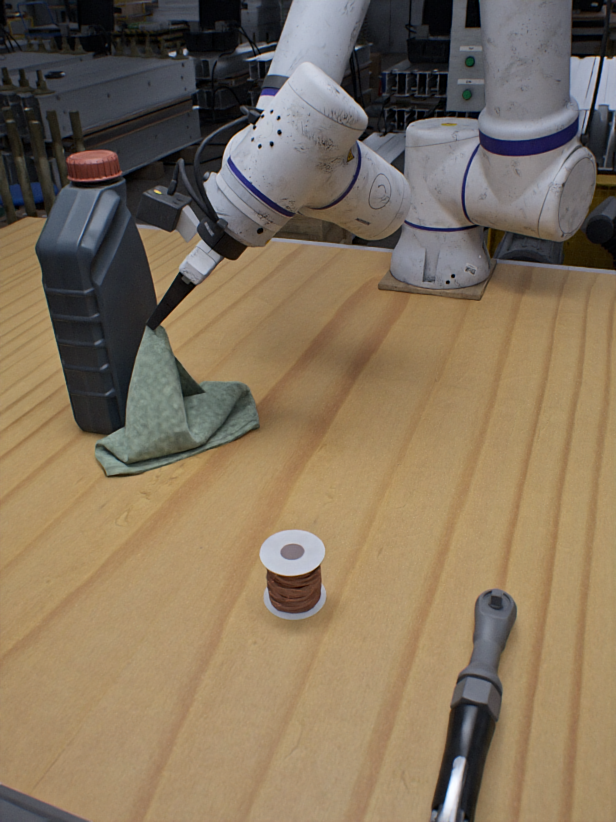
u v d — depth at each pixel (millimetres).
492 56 1099
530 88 1100
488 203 1261
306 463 954
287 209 837
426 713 633
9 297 1474
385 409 1062
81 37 7645
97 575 791
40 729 632
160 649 702
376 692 653
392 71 6017
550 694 646
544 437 987
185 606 748
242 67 7590
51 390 1142
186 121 5758
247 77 7601
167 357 951
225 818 561
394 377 1142
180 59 5563
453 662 678
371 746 609
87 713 644
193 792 580
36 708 651
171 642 709
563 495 881
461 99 2234
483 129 1185
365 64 7742
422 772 588
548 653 683
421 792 574
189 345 1261
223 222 829
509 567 781
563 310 1334
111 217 908
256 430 1025
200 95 7378
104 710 647
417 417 1041
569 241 3016
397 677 666
